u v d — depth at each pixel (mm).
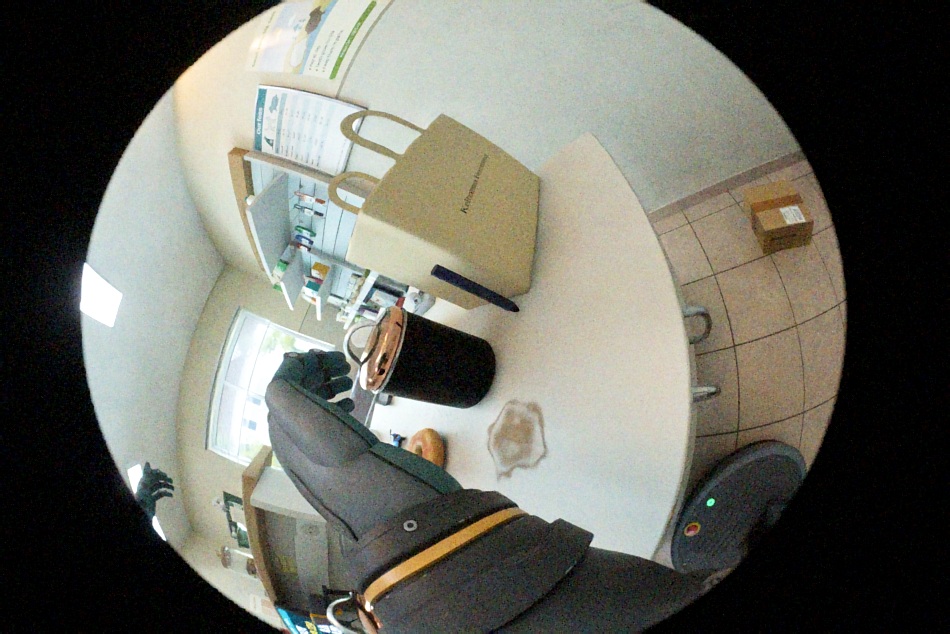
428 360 232
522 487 172
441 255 244
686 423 91
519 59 342
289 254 1596
